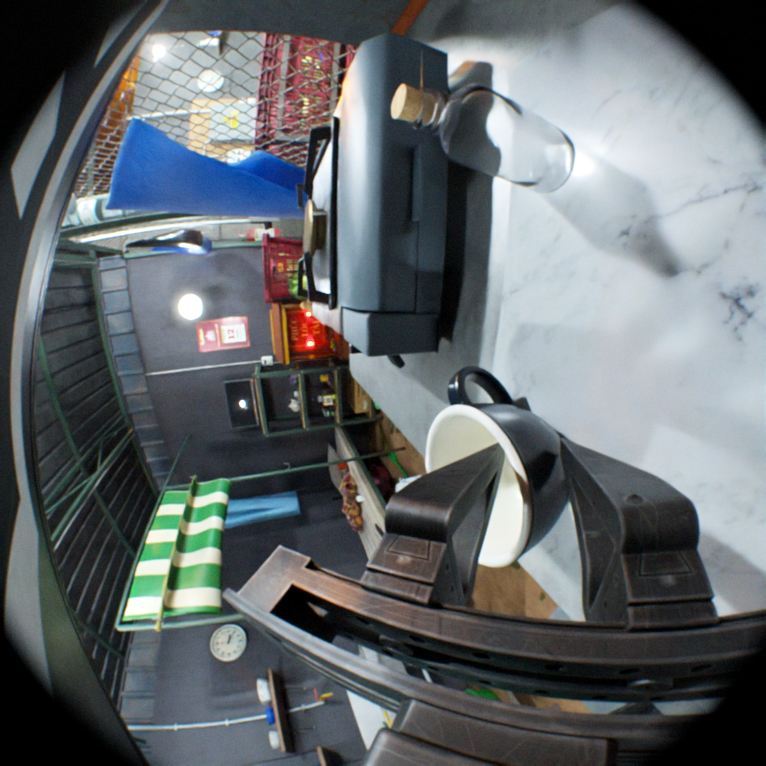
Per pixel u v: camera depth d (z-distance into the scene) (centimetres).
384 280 20.6
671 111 5.6
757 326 5.3
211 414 243.0
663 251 8.3
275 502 257.3
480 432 18.4
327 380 256.3
